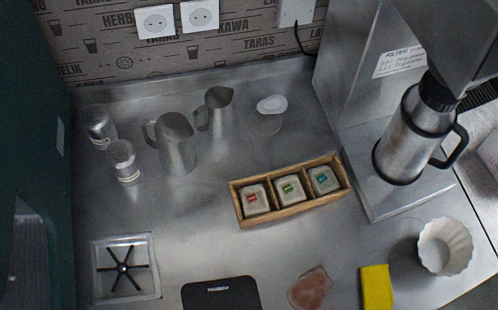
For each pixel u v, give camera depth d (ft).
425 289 2.041
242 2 2.865
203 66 3.182
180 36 2.907
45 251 1.736
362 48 2.376
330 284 2.116
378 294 2.019
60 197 2.007
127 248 2.281
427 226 2.263
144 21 2.671
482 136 3.000
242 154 2.849
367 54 2.382
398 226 2.428
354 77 2.528
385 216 2.405
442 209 2.509
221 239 2.336
